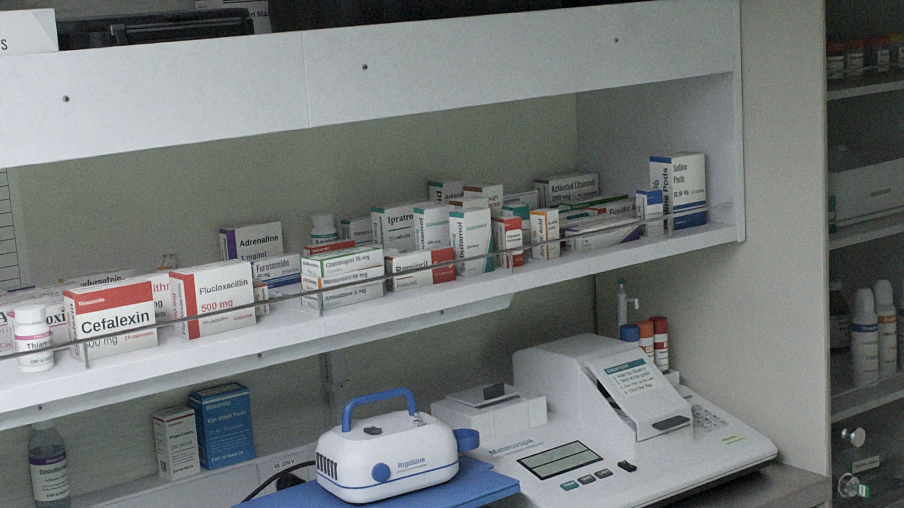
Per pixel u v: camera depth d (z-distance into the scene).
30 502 2.000
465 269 1.999
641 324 2.354
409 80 1.846
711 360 2.391
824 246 2.164
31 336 1.623
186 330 1.741
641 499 2.075
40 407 1.628
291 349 1.826
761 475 2.246
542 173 2.496
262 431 2.216
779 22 2.155
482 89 1.920
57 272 1.979
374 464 1.884
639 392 2.199
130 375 1.657
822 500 2.210
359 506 1.900
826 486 2.212
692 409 2.312
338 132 2.231
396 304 1.876
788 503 2.160
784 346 2.256
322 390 2.276
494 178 2.432
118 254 2.031
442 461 1.938
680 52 2.140
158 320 1.812
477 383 2.469
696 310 2.400
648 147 2.396
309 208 2.215
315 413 2.272
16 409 1.579
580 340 2.335
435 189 2.280
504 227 2.030
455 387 2.440
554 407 2.289
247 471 2.132
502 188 2.213
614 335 2.578
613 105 2.447
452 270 1.983
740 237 2.270
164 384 1.722
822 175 2.141
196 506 2.086
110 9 1.986
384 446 1.895
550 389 2.289
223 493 2.111
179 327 1.754
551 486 2.064
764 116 2.210
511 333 2.502
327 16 1.852
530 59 1.965
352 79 1.793
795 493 2.168
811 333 2.207
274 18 1.964
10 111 1.534
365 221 2.210
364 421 1.978
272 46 1.718
